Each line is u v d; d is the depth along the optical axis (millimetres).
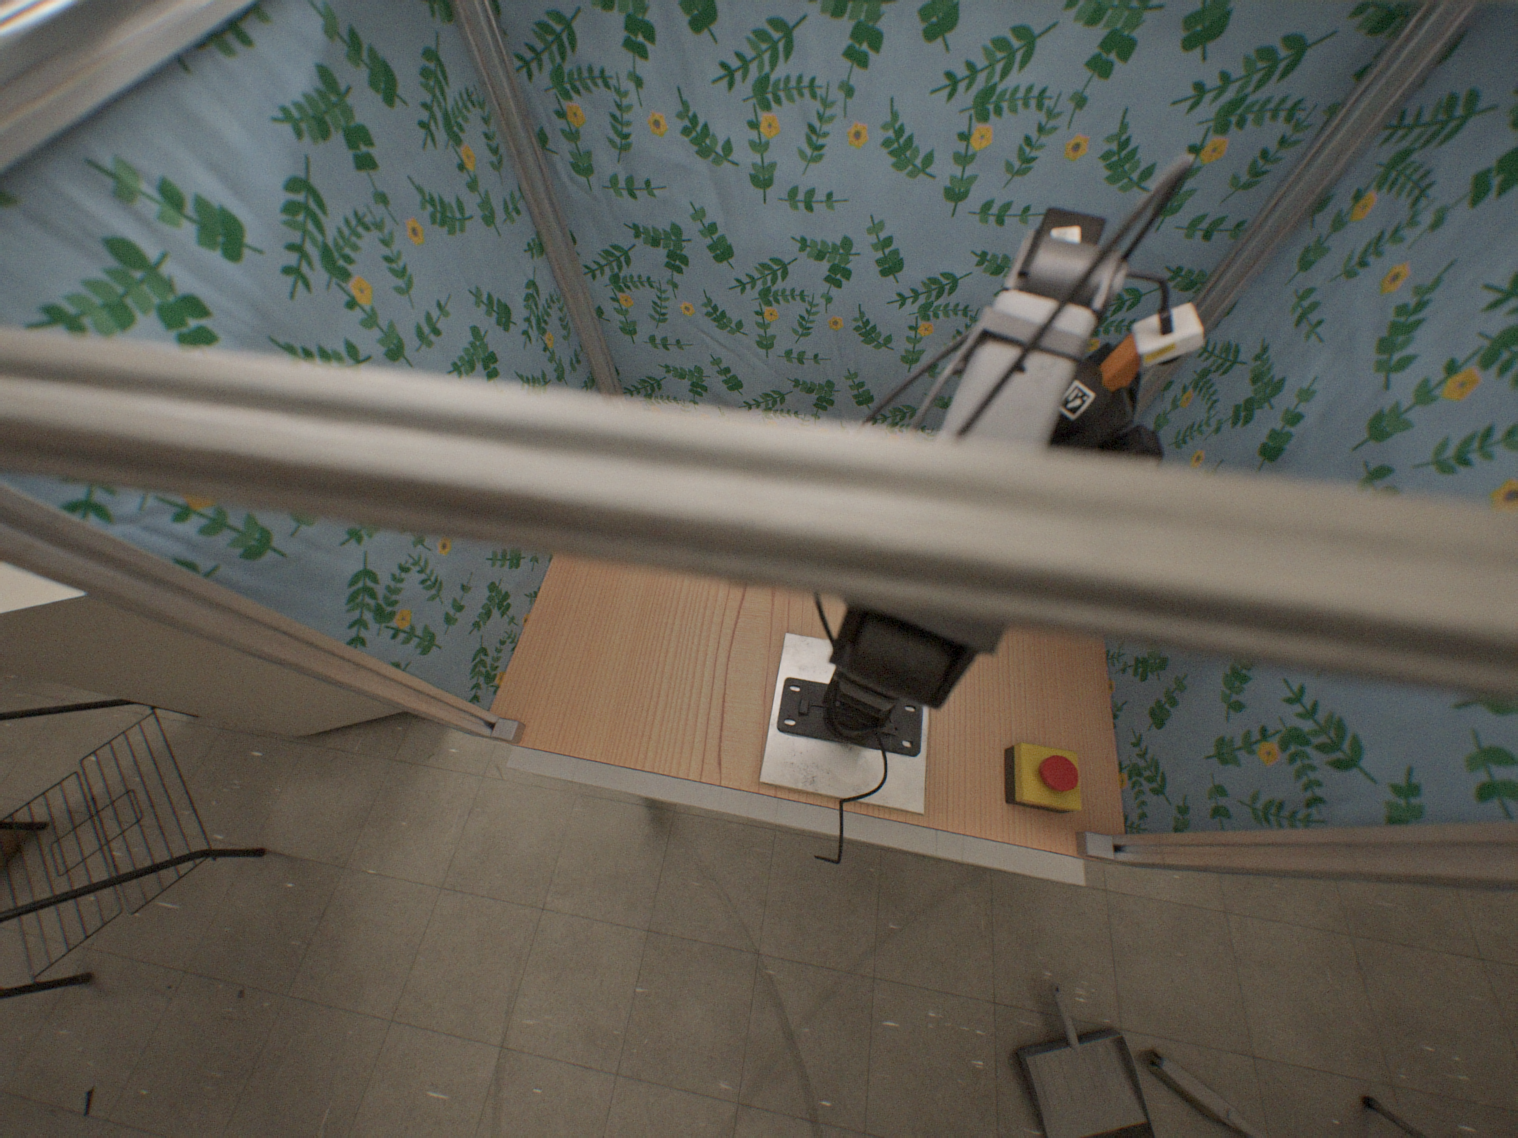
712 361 846
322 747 1641
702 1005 1322
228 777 1609
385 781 1589
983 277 651
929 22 466
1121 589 102
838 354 790
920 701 337
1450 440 366
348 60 411
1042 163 540
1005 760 682
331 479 123
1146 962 1332
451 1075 1277
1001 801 665
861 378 821
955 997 1313
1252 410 547
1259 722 482
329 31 394
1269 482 107
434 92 493
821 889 1426
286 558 423
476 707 656
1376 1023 1264
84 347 137
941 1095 1232
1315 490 106
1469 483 351
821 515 107
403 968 1377
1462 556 103
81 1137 1248
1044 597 117
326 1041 1314
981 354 314
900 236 627
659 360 864
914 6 459
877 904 1406
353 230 436
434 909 1435
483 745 1627
